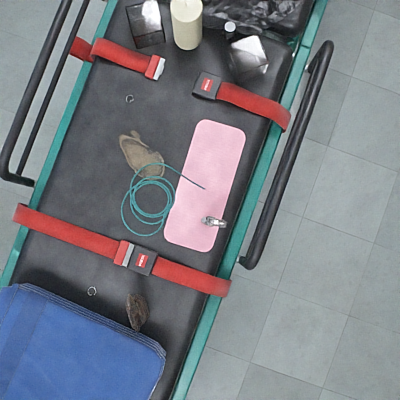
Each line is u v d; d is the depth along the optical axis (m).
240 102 1.193
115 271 1.186
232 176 1.194
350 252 1.913
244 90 1.194
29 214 1.190
